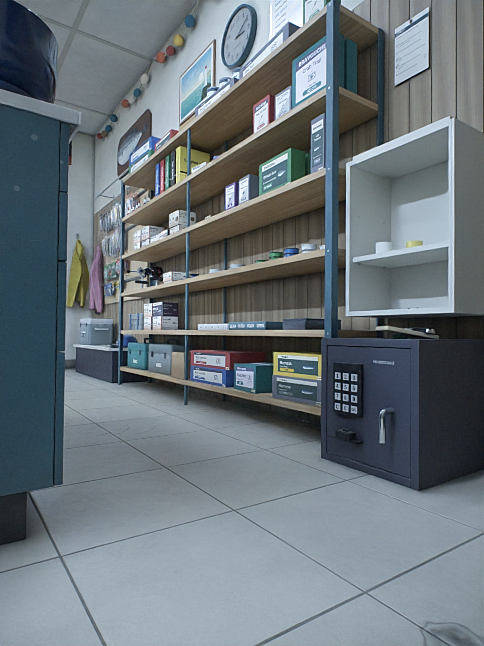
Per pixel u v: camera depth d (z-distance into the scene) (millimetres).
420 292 1631
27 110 896
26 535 912
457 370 1312
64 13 3342
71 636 611
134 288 4097
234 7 2770
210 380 2384
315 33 1777
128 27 3488
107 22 3434
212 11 3005
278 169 1939
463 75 1517
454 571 790
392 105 1760
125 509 1052
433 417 1238
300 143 2079
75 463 1416
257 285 2504
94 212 5363
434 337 1319
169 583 742
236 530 945
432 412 1236
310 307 2134
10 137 881
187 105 3263
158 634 617
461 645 600
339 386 1424
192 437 1786
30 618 648
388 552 856
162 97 3693
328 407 1485
